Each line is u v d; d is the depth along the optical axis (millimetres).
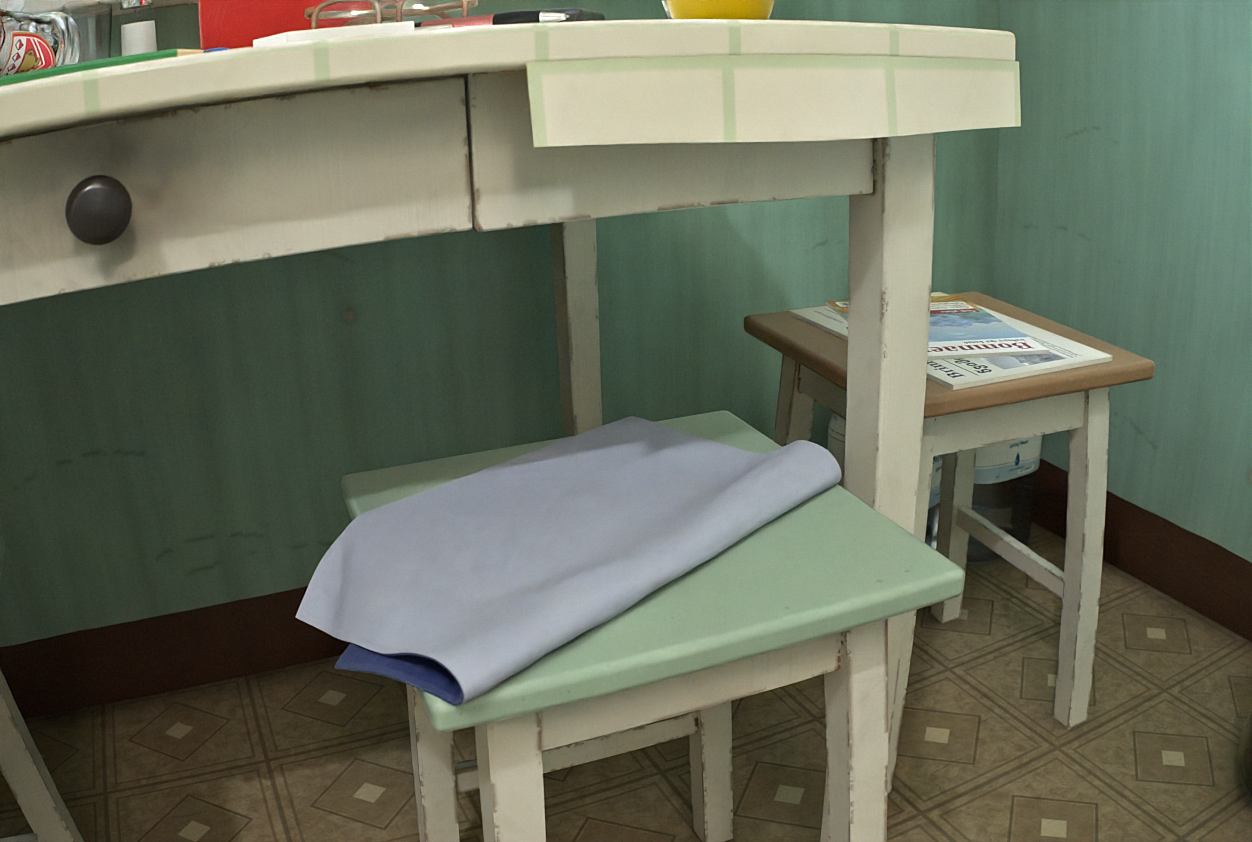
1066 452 1546
